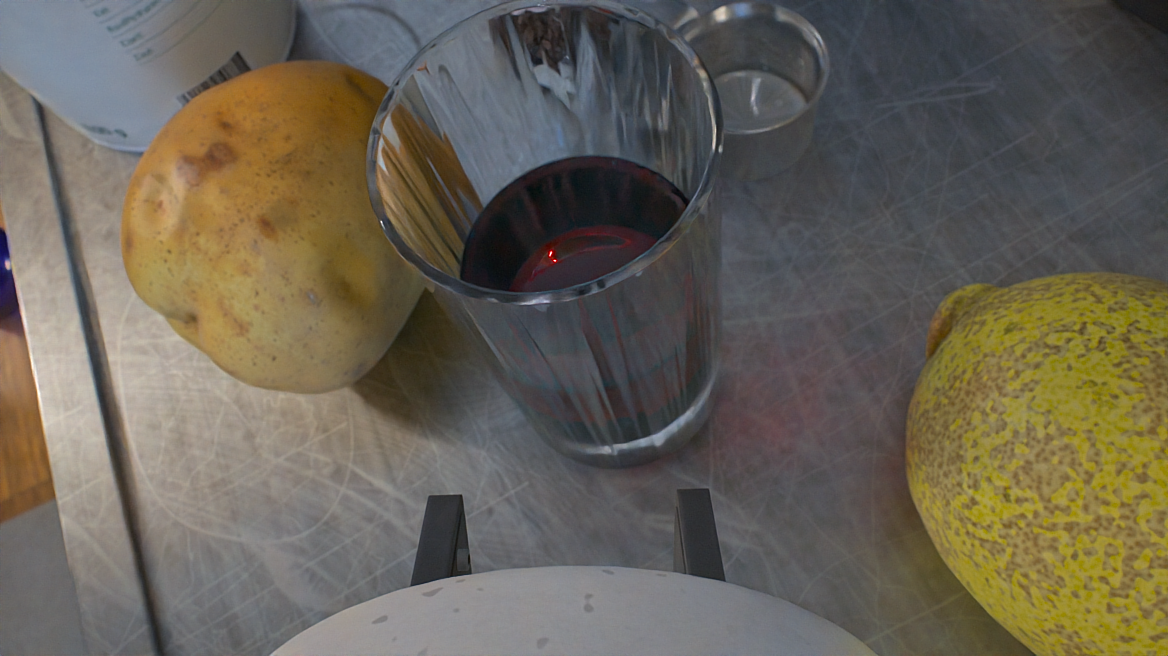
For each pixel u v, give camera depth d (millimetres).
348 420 256
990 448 172
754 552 227
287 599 239
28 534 1244
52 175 302
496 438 248
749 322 250
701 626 82
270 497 250
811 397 240
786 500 230
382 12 311
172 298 213
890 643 215
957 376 182
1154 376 160
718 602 85
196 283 209
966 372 181
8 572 1227
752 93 275
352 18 312
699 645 79
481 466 245
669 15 260
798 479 232
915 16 280
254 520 248
